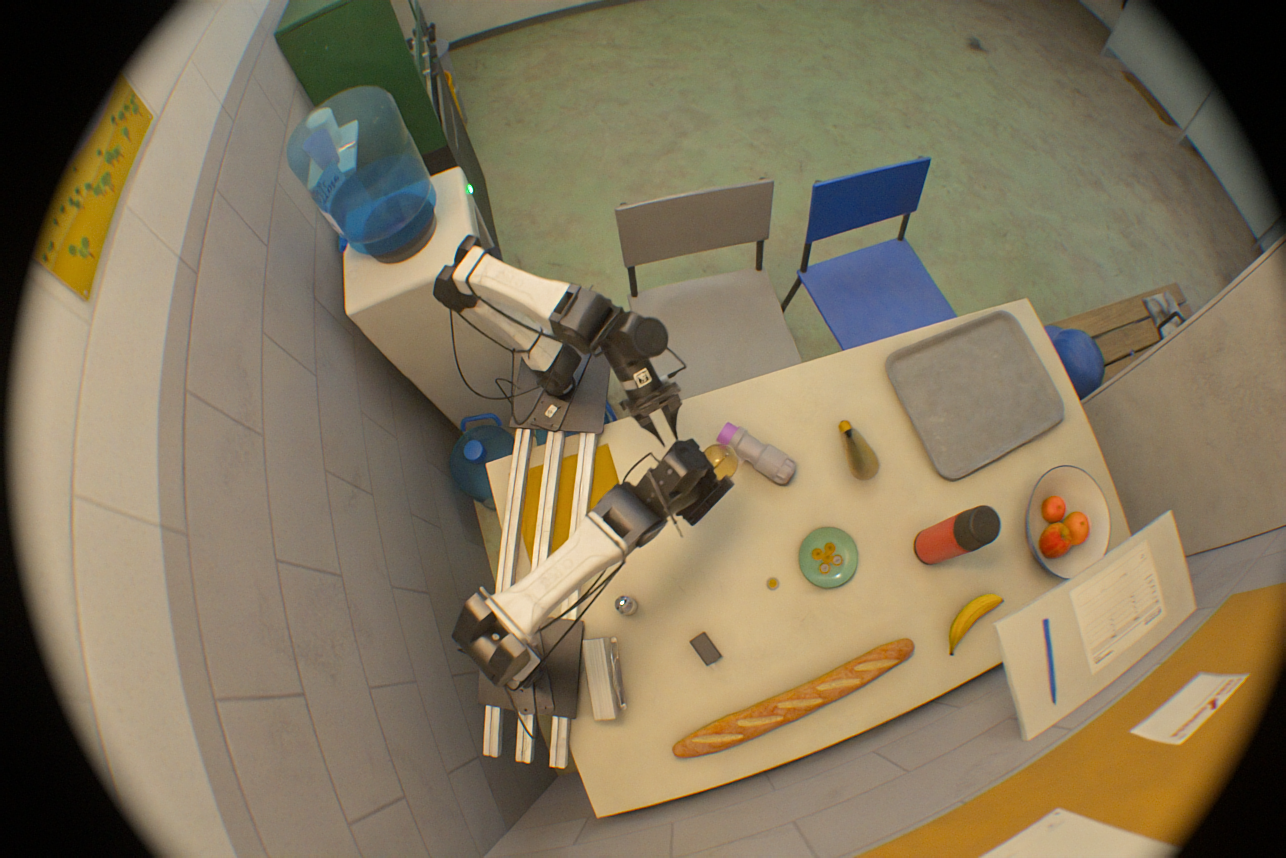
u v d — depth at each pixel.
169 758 0.353
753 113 2.500
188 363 0.606
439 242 1.173
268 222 0.910
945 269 2.211
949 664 1.079
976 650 1.084
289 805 0.508
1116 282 2.202
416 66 1.246
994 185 2.367
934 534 1.051
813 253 2.237
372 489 1.169
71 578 0.311
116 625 0.358
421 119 1.414
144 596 0.418
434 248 1.169
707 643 1.094
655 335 0.829
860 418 1.247
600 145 2.452
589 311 0.849
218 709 0.471
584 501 1.179
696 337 1.639
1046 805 0.440
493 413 1.847
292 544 0.783
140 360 0.496
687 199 1.369
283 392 0.880
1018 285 2.189
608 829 1.002
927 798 0.655
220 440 0.656
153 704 0.368
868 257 1.704
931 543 1.062
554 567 0.713
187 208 0.622
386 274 1.155
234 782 0.435
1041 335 1.301
